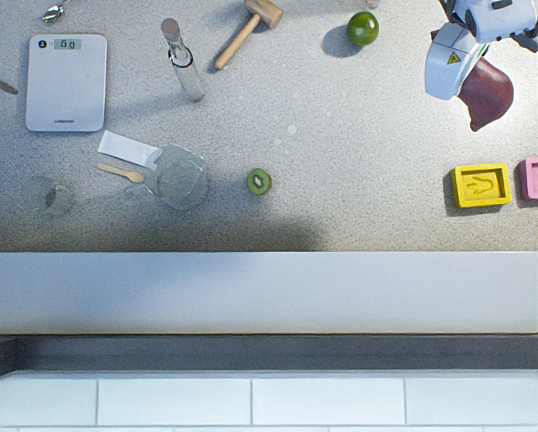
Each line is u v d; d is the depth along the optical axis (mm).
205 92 1020
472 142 1010
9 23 1036
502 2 522
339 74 1026
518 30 524
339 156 1005
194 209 991
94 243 982
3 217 988
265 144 1008
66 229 985
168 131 1010
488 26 525
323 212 992
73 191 994
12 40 1032
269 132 1011
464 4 542
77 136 1008
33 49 1011
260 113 1015
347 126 1013
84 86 1002
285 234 986
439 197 996
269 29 1037
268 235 986
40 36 1014
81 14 1039
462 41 584
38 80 1003
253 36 1035
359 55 1031
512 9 520
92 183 997
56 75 1004
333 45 1033
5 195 993
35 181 997
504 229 989
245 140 1008
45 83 1002
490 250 984
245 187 997
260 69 1026
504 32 524
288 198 995
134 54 1029
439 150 1008
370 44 1034
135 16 1039
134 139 1008
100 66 1007
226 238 985
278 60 1029
